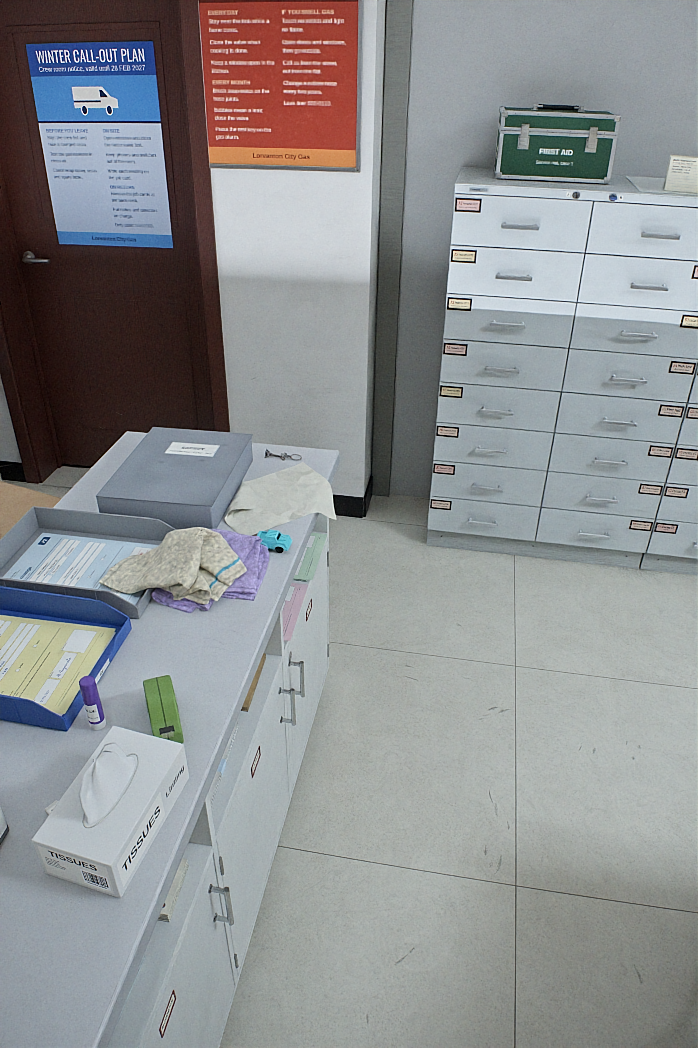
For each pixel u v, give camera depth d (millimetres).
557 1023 1554
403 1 2365
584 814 2000
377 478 3358
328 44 2302
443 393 2674
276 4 2266
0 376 3206
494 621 2676
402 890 1815
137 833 942
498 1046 1517
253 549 1530
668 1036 1528
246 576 1470
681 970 1645
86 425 3476
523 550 3006
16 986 831
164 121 2685
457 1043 1522
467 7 2363
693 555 2839
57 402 3436
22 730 1154
